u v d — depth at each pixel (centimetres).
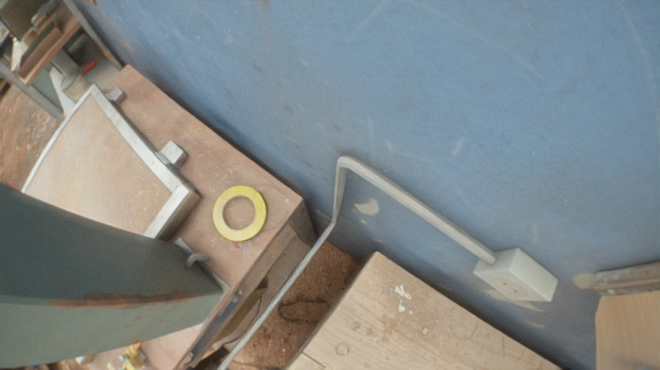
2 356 5.4
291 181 70.5
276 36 21.6
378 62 17.2
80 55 120.9
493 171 18.0
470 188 21.9
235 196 54.8
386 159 28.2
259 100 37.2
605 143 8.8
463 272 41.7
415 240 44.5
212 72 39.6
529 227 19.5
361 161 30.5
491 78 12.2
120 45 78.8
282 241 90.8
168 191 51.0
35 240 13.5
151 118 64.0
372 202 42.5
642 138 6.4
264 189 56.4
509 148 15.1
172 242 52.2
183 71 50.2
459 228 27.6
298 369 43.5
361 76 19.7
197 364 77.7
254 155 74.4
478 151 17.6
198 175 57.7
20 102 195.0
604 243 12.9
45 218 17.1
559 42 7.6
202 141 60.8
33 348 8.9
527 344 56.2
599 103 7.8
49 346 10.8
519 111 12.4
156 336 30.1
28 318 8.6
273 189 56.4
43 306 10.1
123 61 112.8
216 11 23.2
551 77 9.3
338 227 83.1
